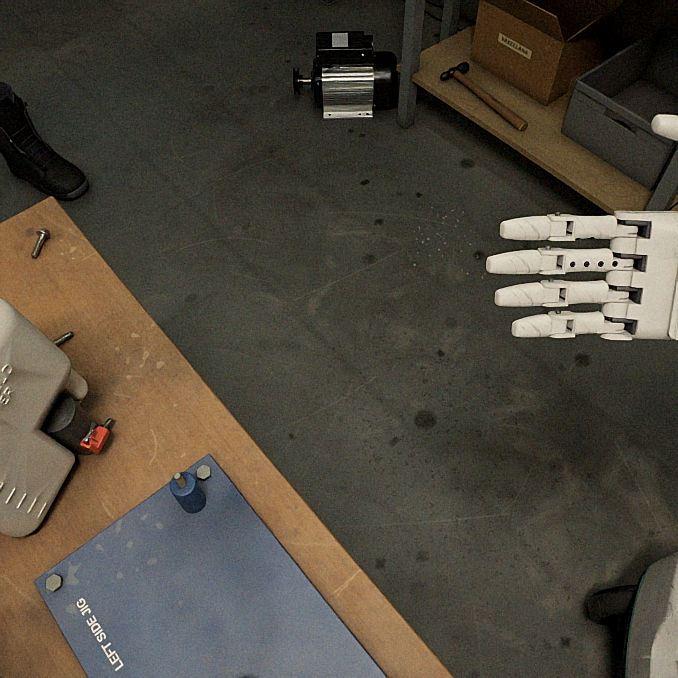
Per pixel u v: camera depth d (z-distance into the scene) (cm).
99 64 228.9
